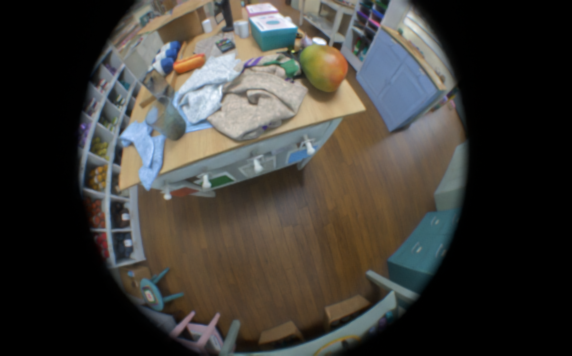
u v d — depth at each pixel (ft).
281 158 2.809
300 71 1.192
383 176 3.385
